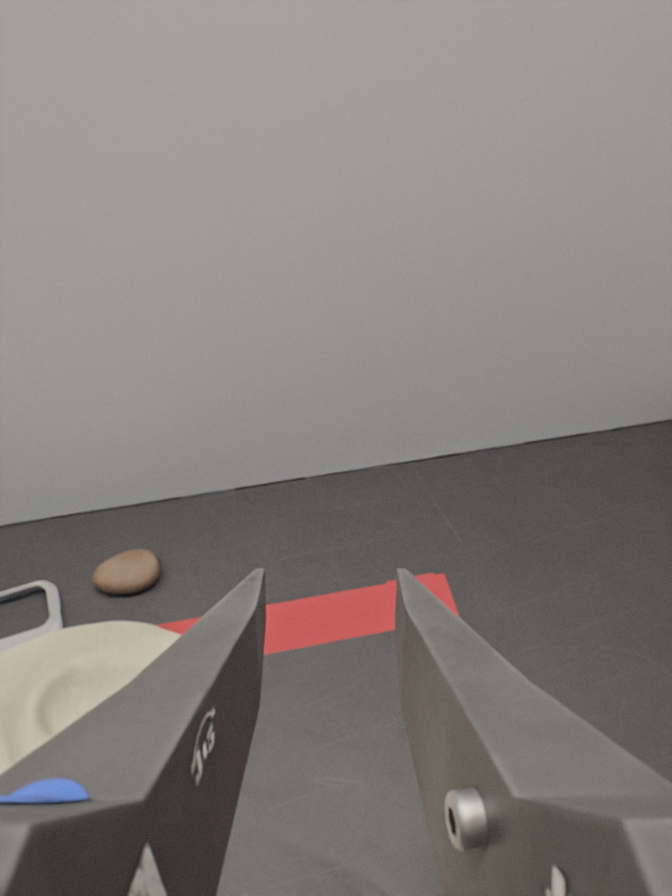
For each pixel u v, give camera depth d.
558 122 0.445
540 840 0.063
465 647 0.097
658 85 0.442
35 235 0.422
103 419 0.537
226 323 0.499
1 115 0.371
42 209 0.412
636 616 0.558
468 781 0.082
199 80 0.381
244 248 0.459
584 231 0.510
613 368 0.625
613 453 0.668
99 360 0.497
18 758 0.446
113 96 0.377
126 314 0.475
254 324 0.505
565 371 0.614
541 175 0.469
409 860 0.442
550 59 0.415
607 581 0.578
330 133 0.418
